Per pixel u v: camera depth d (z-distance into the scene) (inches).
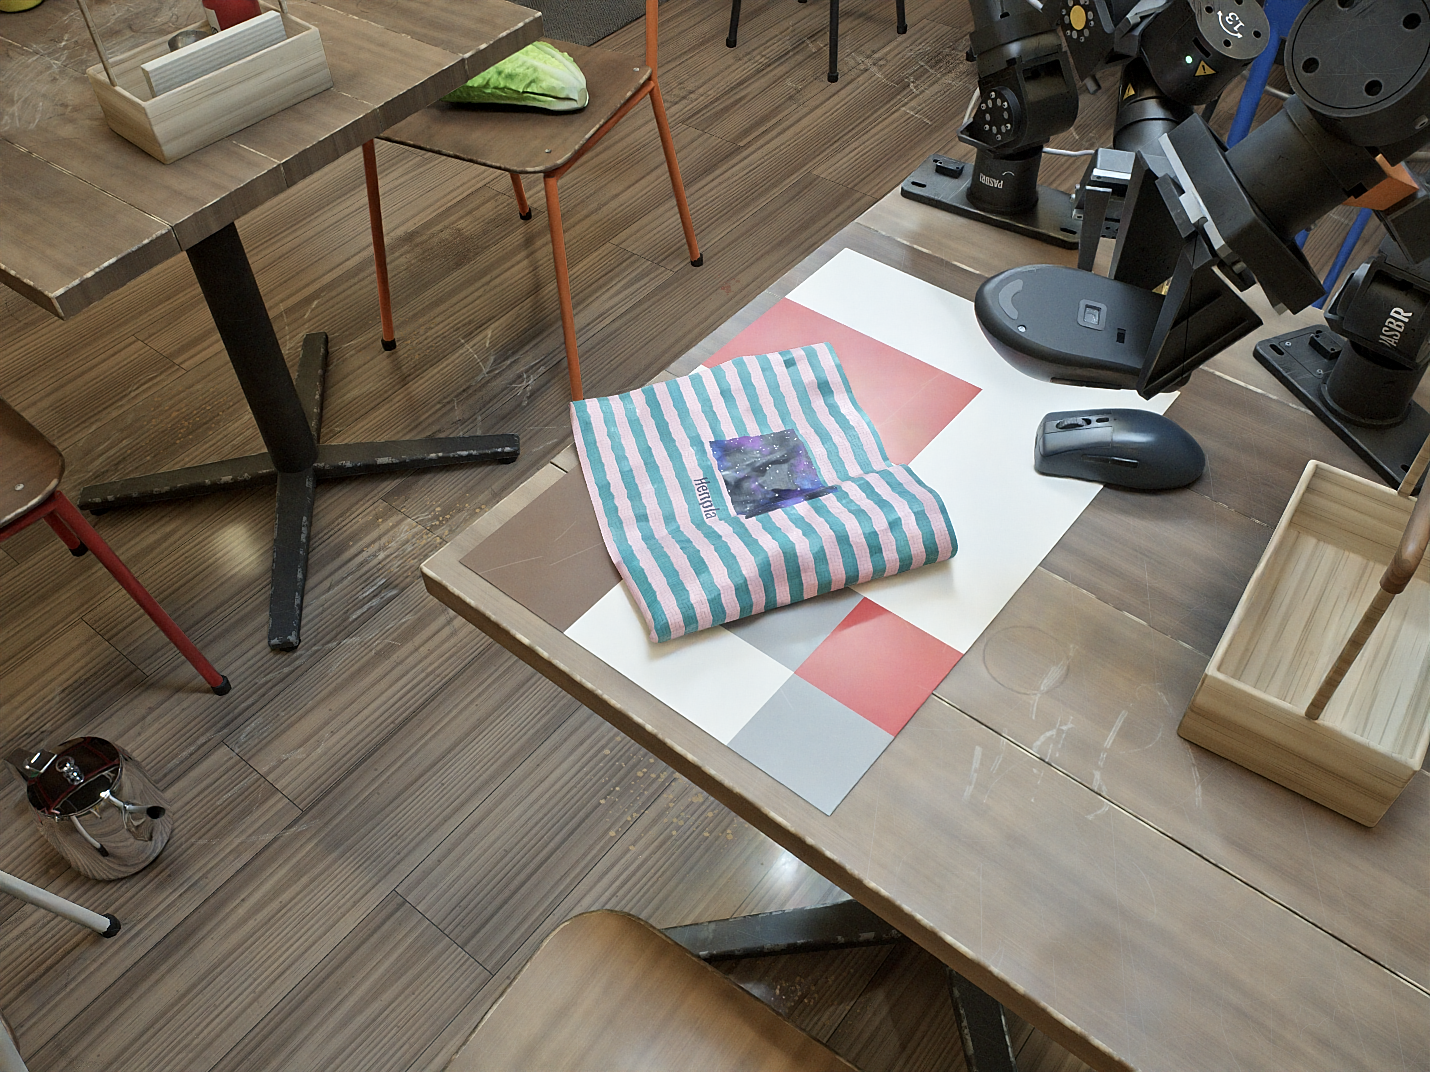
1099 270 43.54
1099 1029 25.70
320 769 64.79
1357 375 36.40
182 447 82.08
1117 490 36.24
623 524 35.56
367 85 54.46
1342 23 19.96
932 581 34.04
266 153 50.79
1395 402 36.48
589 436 37.76
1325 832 28.57
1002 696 31.46
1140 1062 25.22
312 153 51.39
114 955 58.12
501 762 64.75
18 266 45.89
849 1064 36.82
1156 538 34.92
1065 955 26.81
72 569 74.95
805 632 32.98
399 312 91.31
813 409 38.74
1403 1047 25.21
